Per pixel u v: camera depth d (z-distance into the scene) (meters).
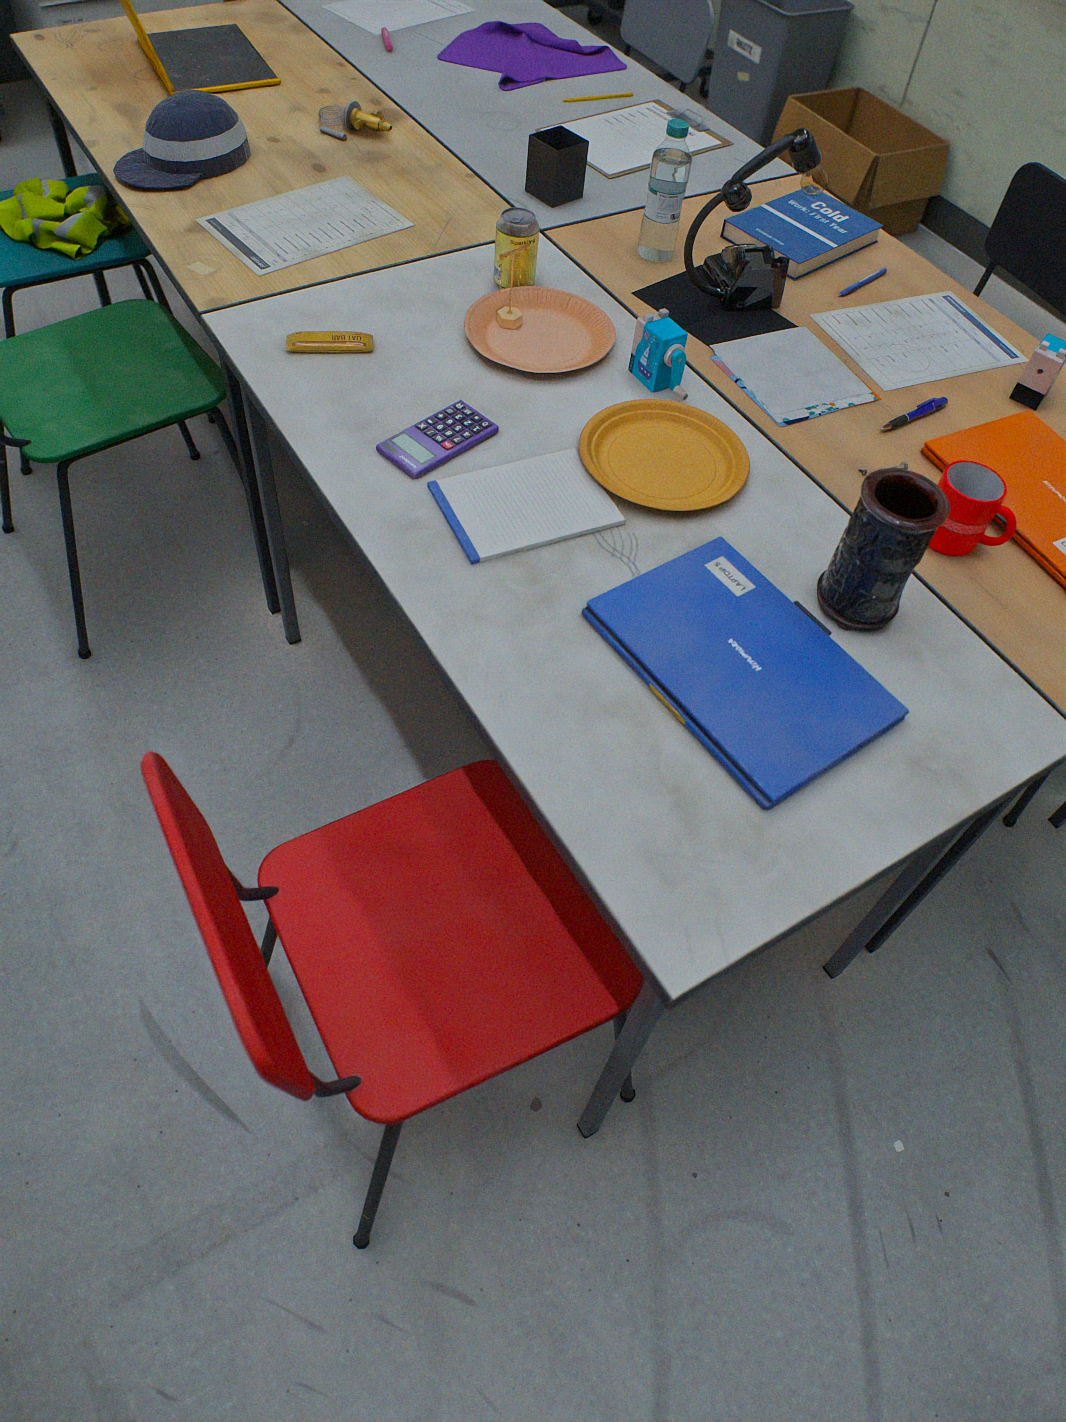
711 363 1.482
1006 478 1.346
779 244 1.653
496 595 1.167
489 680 1.091
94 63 1.954
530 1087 1.545
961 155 3.103
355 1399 1.281
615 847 0.981
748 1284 1.402
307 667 1.997
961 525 1.230
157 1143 1.449
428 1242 1.403
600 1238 1.424
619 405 1.370
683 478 1.317
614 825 0.996
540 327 1.499
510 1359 1.324
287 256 1.562
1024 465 1.367
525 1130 1.506
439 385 1.396
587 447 1.311
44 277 1.985
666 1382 1.321
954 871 1.838
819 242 1.669
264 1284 1.353
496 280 1.539
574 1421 1.286
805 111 3.124
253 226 1.610
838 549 1.143
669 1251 1.420
